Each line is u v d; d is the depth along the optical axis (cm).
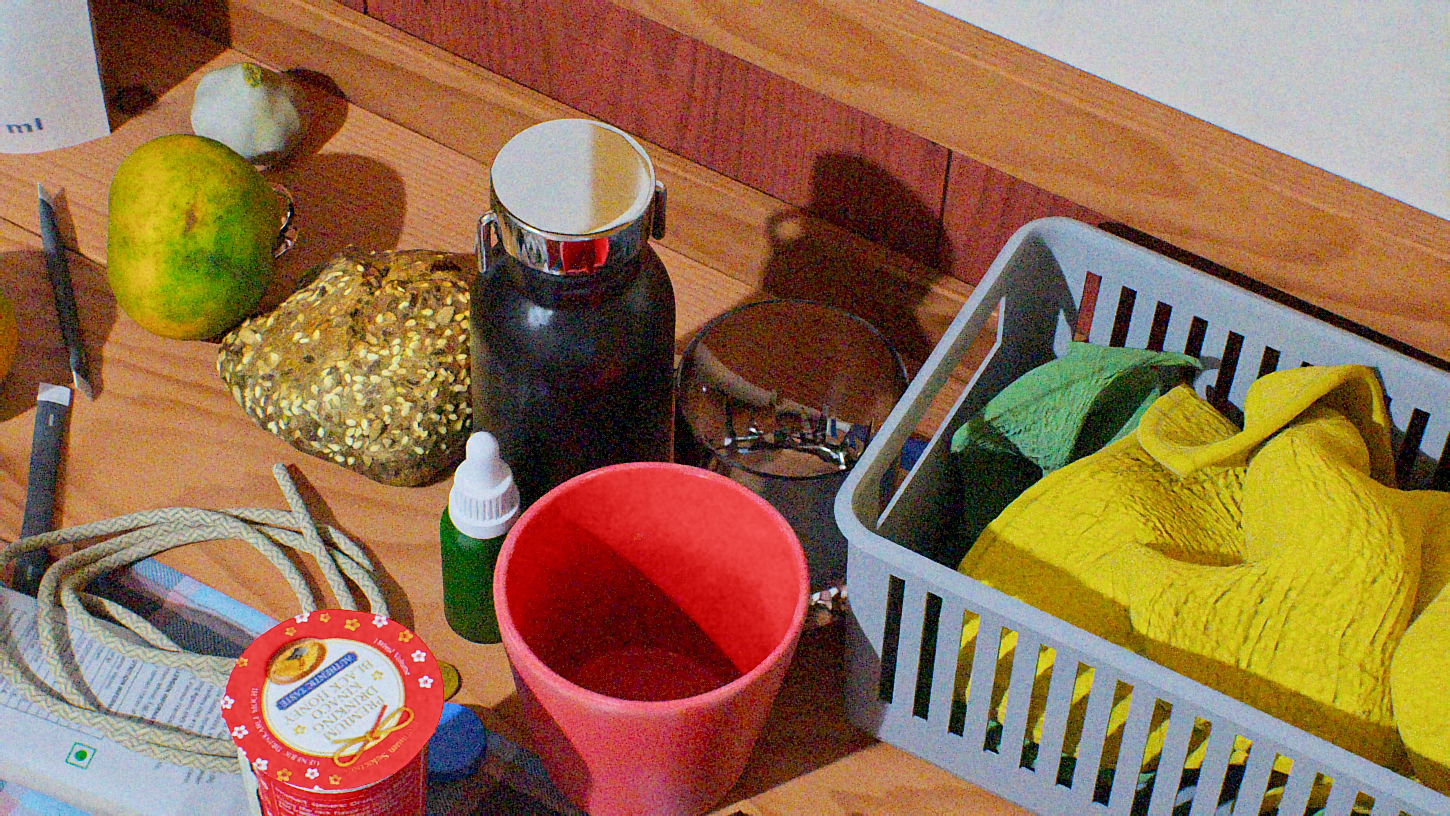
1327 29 108.1
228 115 131.7
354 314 123.9
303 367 123.1
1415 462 115.0
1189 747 110.5
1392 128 109.6
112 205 123.5
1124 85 114.7
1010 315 117.2
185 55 137.9
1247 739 107.7
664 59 125.7
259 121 131.8
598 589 115.8
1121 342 123.1
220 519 120.9
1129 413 116.3
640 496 113.2
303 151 134.6
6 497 122.7
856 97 119.8
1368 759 107.4
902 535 115.2
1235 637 107.5
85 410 125.4
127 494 122.9
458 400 123.0
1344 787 103.3
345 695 104.1
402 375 122.3
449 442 122.8
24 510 122.3
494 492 113.1
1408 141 109.6
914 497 114.7
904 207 124.3
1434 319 112.2
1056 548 112.7
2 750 112.3
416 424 121.9
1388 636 106.7
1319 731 107.2
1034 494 112.6
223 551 121.4
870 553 106.6
